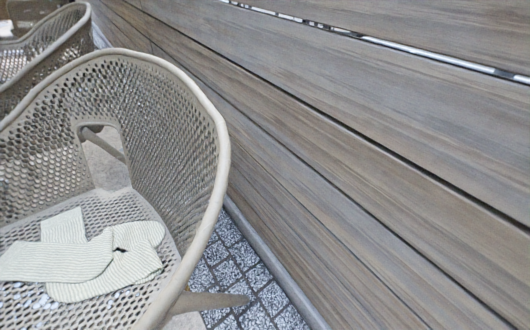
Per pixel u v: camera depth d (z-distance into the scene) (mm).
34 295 407
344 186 400
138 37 1313
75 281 419
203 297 521
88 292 410
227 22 509
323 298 629
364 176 356
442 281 315
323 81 353
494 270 256
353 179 377
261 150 605
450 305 319
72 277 423
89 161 1293
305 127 426
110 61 469
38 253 450
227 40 538
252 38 458
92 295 407
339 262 502
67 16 906
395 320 423
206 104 282
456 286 302
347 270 488
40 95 470
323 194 459
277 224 696
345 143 362
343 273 505
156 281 436
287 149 511
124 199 588
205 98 290
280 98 455
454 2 203
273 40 410
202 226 196
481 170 232
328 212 468
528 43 178
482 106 213
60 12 896
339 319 599
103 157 1329
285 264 766
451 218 273
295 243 644
